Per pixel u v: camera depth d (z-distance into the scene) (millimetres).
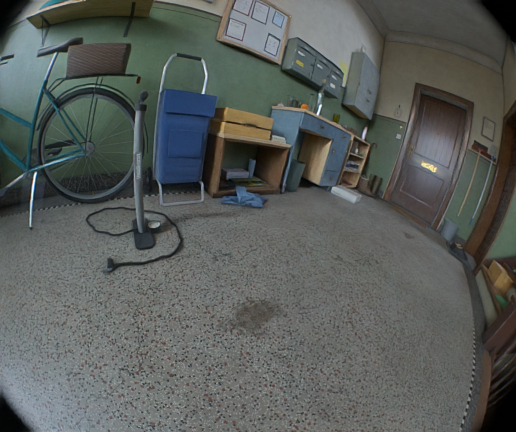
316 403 307
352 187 2851
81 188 954
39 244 473
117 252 638
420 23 984
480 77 757
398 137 2402
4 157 395
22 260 354
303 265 843
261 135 1287
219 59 1098
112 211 879
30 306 253
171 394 278
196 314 513
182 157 1037
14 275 278
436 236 1778
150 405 233
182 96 837
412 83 1899
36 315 249
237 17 929
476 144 1263
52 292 352
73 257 520
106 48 406
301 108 1361
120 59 485
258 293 647
